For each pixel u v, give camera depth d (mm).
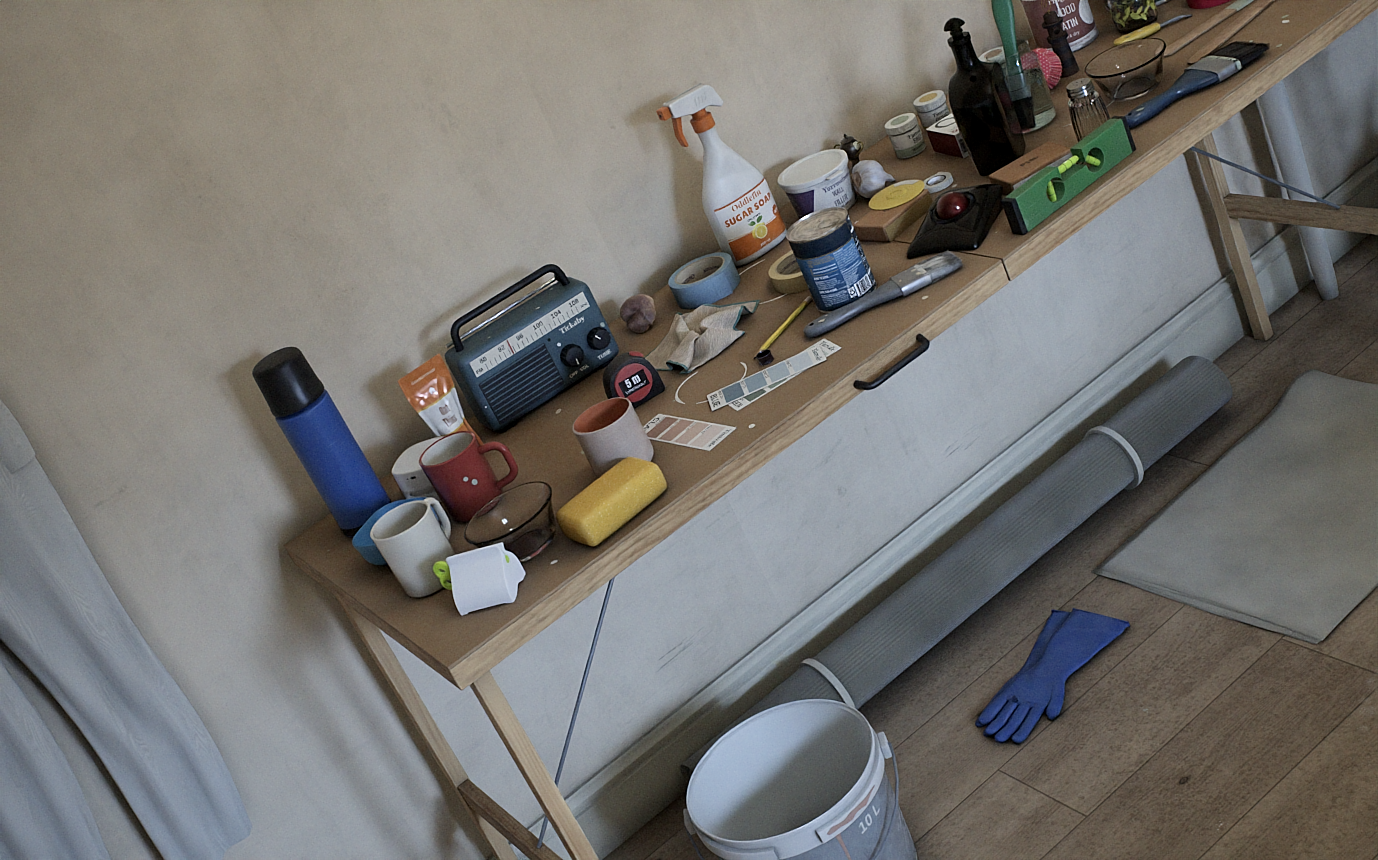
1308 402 3127
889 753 2500
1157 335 3331
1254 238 3436
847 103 2884
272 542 2503
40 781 2312
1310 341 3333
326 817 2622
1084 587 2971
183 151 2343
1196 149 2853
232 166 2381
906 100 2944
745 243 2659
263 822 2571
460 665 2028
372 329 2525
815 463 2979
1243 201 3225
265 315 2440
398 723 2657
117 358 2346
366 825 2659
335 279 2483
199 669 2480
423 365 2430
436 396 2442
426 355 2576
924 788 2707
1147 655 2762
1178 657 2730
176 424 2402
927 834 2620
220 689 2501
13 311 2267
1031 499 3044
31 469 2249
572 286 2517
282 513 2503
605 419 2276
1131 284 3287
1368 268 3471
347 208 2474
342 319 2499
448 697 2693
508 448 2298
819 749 2659
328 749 2604
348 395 2524
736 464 2179
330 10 2413
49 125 2250
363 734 2630
